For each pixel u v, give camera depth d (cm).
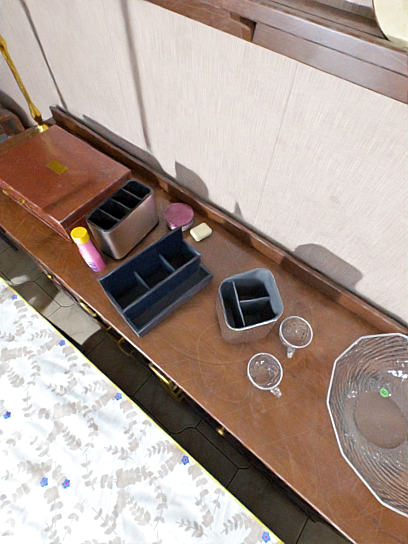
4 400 72.5
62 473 65.4
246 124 65.0
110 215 75.8
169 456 67.9
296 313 79.3
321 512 57.5
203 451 131.0
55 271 82.8
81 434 69.4
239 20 45.1
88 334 156.2
